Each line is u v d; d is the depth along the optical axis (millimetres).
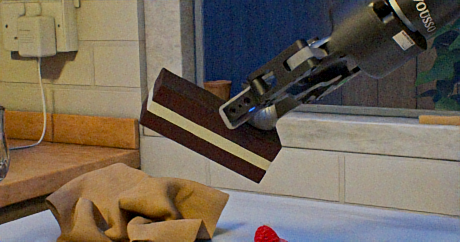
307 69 620
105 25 1317
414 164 1068
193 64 1296
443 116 1060
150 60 1298
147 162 1309
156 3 1277
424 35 640
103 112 1345
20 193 1096
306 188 1159
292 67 626
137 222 854
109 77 1328
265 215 991
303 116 1165
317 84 662
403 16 635
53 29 1327
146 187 857
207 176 1249
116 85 1322
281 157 1174
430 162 1057
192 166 1262
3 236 932
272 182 1188
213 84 1226
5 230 957
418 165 1066
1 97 1469
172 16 1264
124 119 1302
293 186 1170
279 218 976
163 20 1274
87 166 1206
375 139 1094
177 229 843
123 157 1276
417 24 628
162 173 1296
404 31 623
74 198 932
